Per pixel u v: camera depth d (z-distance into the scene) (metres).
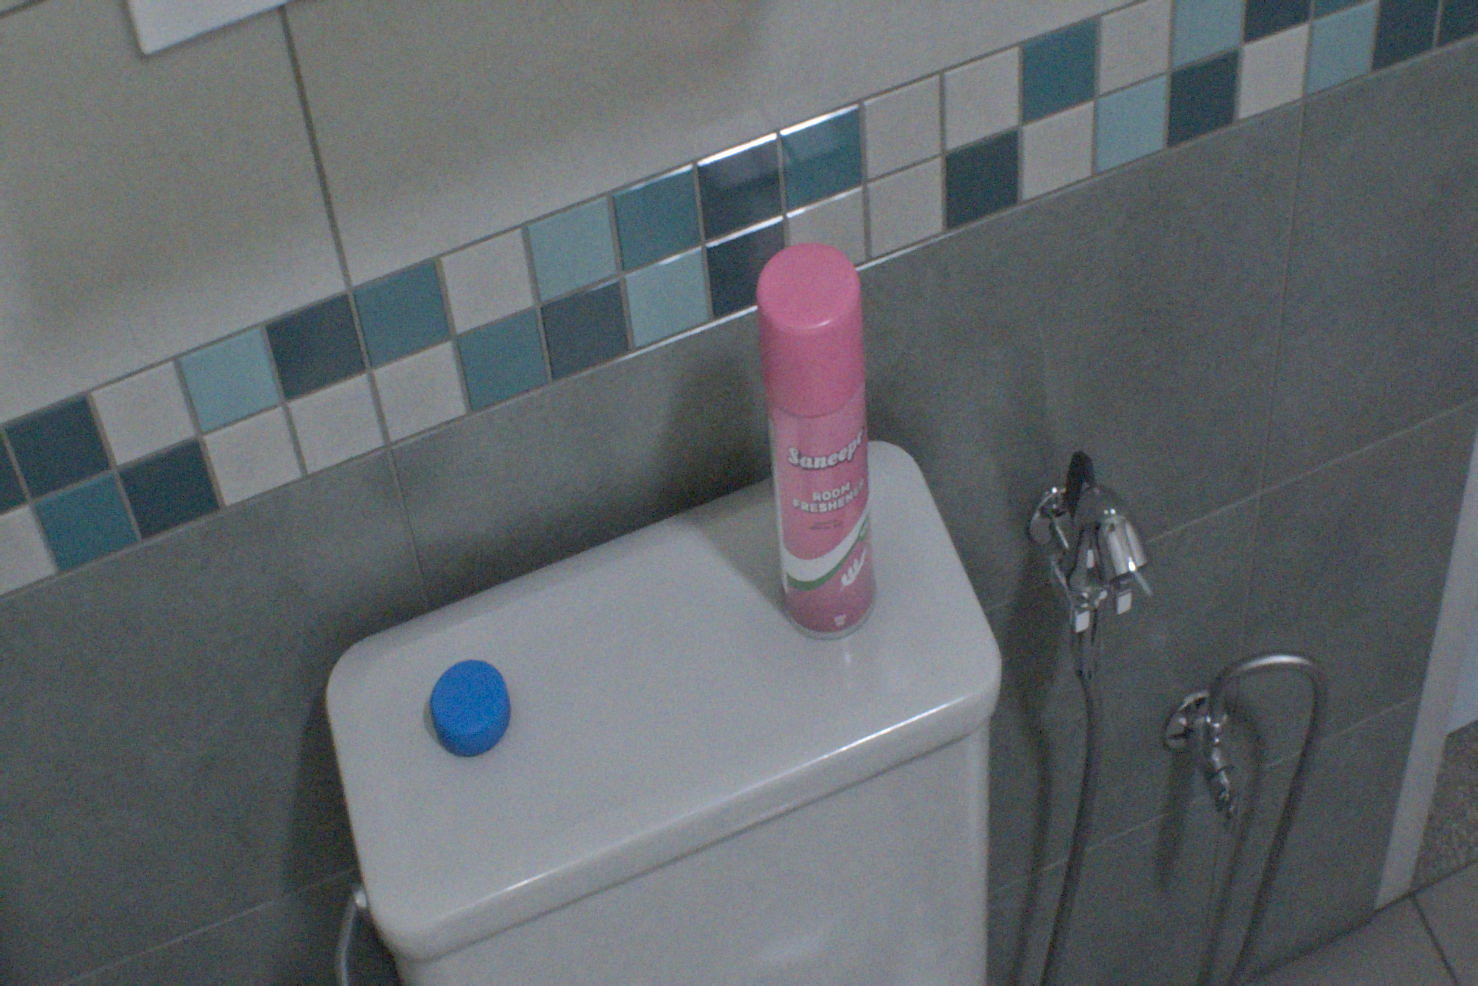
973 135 1.213
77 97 0.997
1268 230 1.348
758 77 1.135
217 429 1.150
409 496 1.227
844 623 1.219
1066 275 1.308
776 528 1.275
